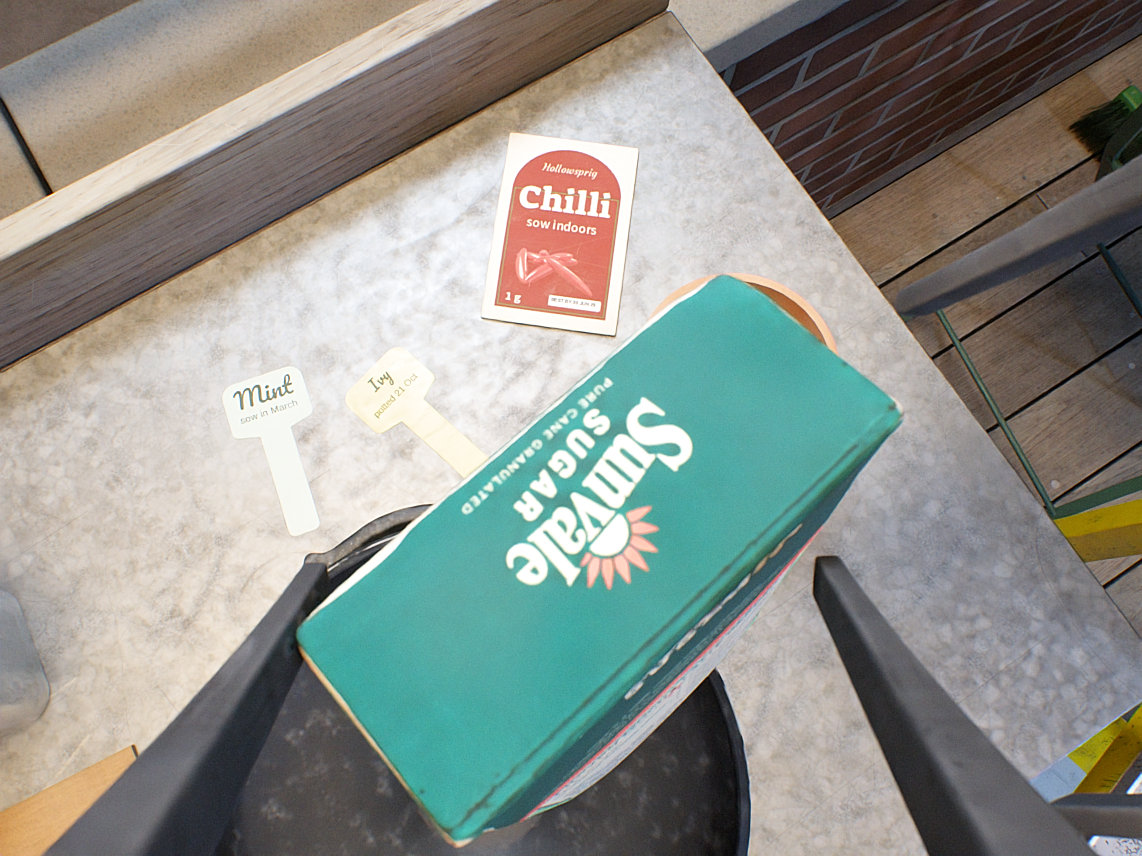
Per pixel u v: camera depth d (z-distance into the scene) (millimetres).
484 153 556
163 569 494
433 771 119
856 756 477
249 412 515
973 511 509
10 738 473
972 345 1464
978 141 1551
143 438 511
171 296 531
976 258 134
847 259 543
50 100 672
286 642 123
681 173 555
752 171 556
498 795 117
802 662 488
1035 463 1420
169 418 514
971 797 87
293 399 517
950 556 502
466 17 477
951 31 1042
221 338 526
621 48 575
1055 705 485
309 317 529
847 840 467
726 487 129
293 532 500
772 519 127
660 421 134
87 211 446
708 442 132
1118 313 1481
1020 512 509
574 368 525
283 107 461
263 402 516
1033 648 491
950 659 489
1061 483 1413
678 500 129
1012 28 1162
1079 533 870
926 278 140
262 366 522
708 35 693
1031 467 1315
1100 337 1471
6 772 469
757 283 441
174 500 503
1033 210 1522
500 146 557
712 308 141
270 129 468
